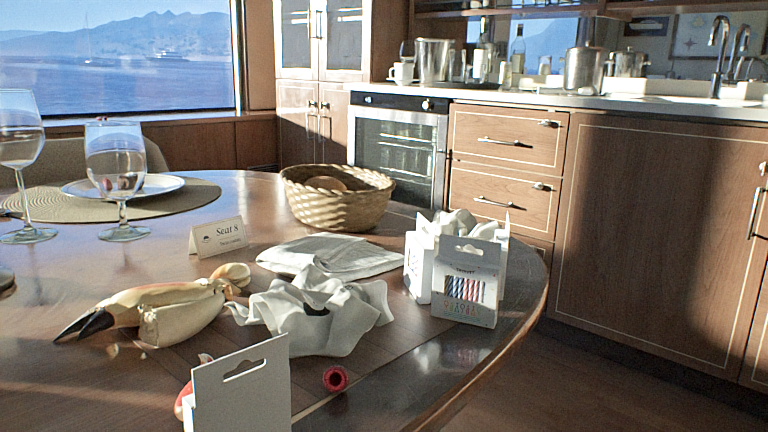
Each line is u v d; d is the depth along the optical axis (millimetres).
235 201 1011
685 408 1666
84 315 514
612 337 1841
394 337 521
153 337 478
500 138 1996
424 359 486
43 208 919
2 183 1167
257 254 737
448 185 2202
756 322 1537
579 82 2040
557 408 1648
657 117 1635
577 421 1590
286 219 905
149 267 681
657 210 1665
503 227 2059
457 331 539
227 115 3037
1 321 533
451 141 2152
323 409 412
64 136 2429
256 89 3347
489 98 1975
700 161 1559
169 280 643
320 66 2865
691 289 1640
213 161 3003
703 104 1554
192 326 494
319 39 2832
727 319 1587
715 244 1572
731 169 1510
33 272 655
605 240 1795
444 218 779
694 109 1528
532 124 1898
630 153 1689
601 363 1908
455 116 2116
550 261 1949
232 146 3071
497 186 2044
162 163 1385
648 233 1696
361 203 808
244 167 3159
